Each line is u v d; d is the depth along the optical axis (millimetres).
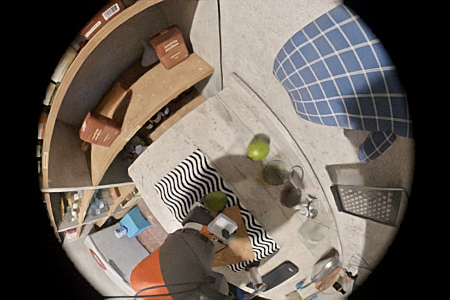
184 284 82
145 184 369
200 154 380
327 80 86
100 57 176
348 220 207
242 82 334
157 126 783
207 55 314
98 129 223
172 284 73
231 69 355
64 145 157
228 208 360
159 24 268
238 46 236
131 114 336
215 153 381
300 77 120
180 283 81
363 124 68
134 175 372
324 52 63
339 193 176
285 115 299
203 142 385
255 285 211
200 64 354
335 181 236
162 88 344
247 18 134
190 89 767
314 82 106
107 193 721
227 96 402
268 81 261
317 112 133
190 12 154
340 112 100
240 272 328
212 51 282
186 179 371
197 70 351
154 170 375
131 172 373
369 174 108
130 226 954
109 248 546
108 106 313
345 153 167
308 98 133
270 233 351
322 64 77
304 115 164
